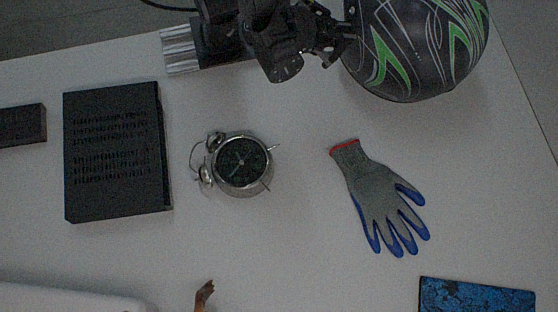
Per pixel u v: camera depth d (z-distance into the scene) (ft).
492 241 3.212
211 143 3.399
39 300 2.740
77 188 3.166
